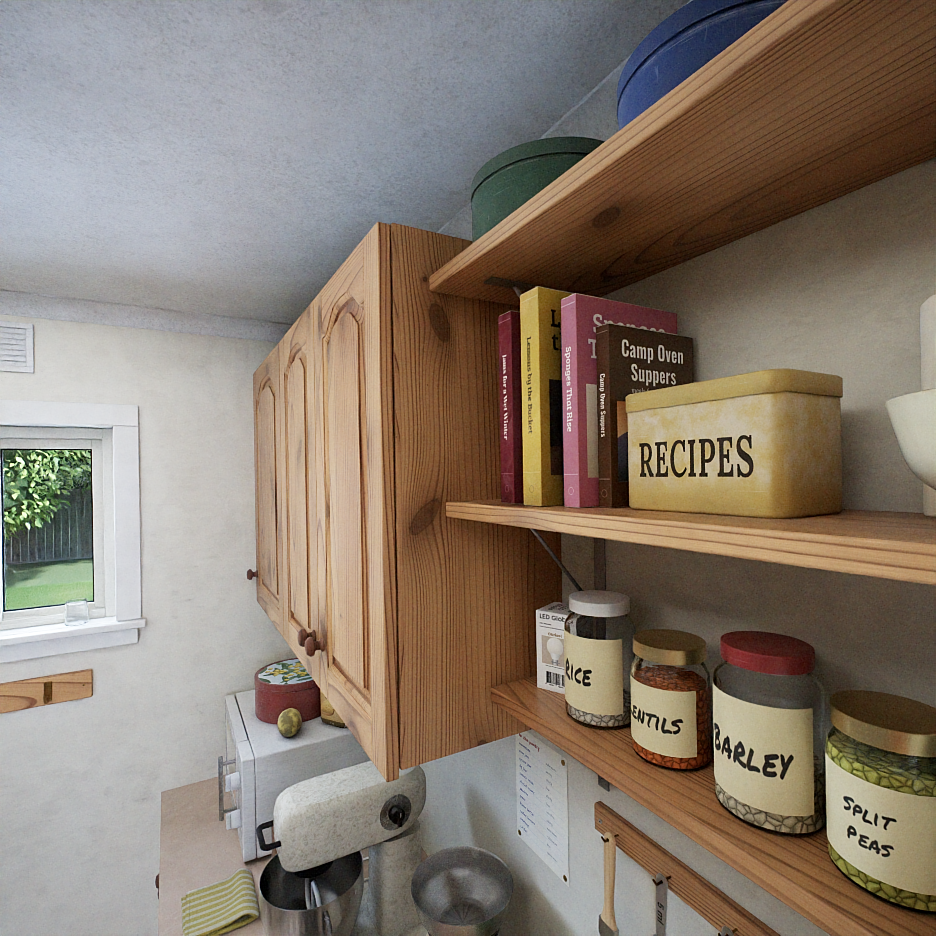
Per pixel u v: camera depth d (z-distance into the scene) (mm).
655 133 403
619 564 762
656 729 563
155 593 1646
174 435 1675
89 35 616
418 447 747
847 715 407
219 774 1414
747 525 376
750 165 448
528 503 627
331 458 942
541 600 851
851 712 410
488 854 1001
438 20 604
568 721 675
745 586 595
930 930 363
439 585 761
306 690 1523
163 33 615
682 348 625
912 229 458
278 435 1388
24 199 974
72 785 1539
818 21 304
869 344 487
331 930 943
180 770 1675
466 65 672
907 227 461
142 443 1632
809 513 428
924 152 434
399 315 734
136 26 605
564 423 591
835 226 510
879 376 480
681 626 671
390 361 729
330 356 938
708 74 360
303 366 1133
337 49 643
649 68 432
